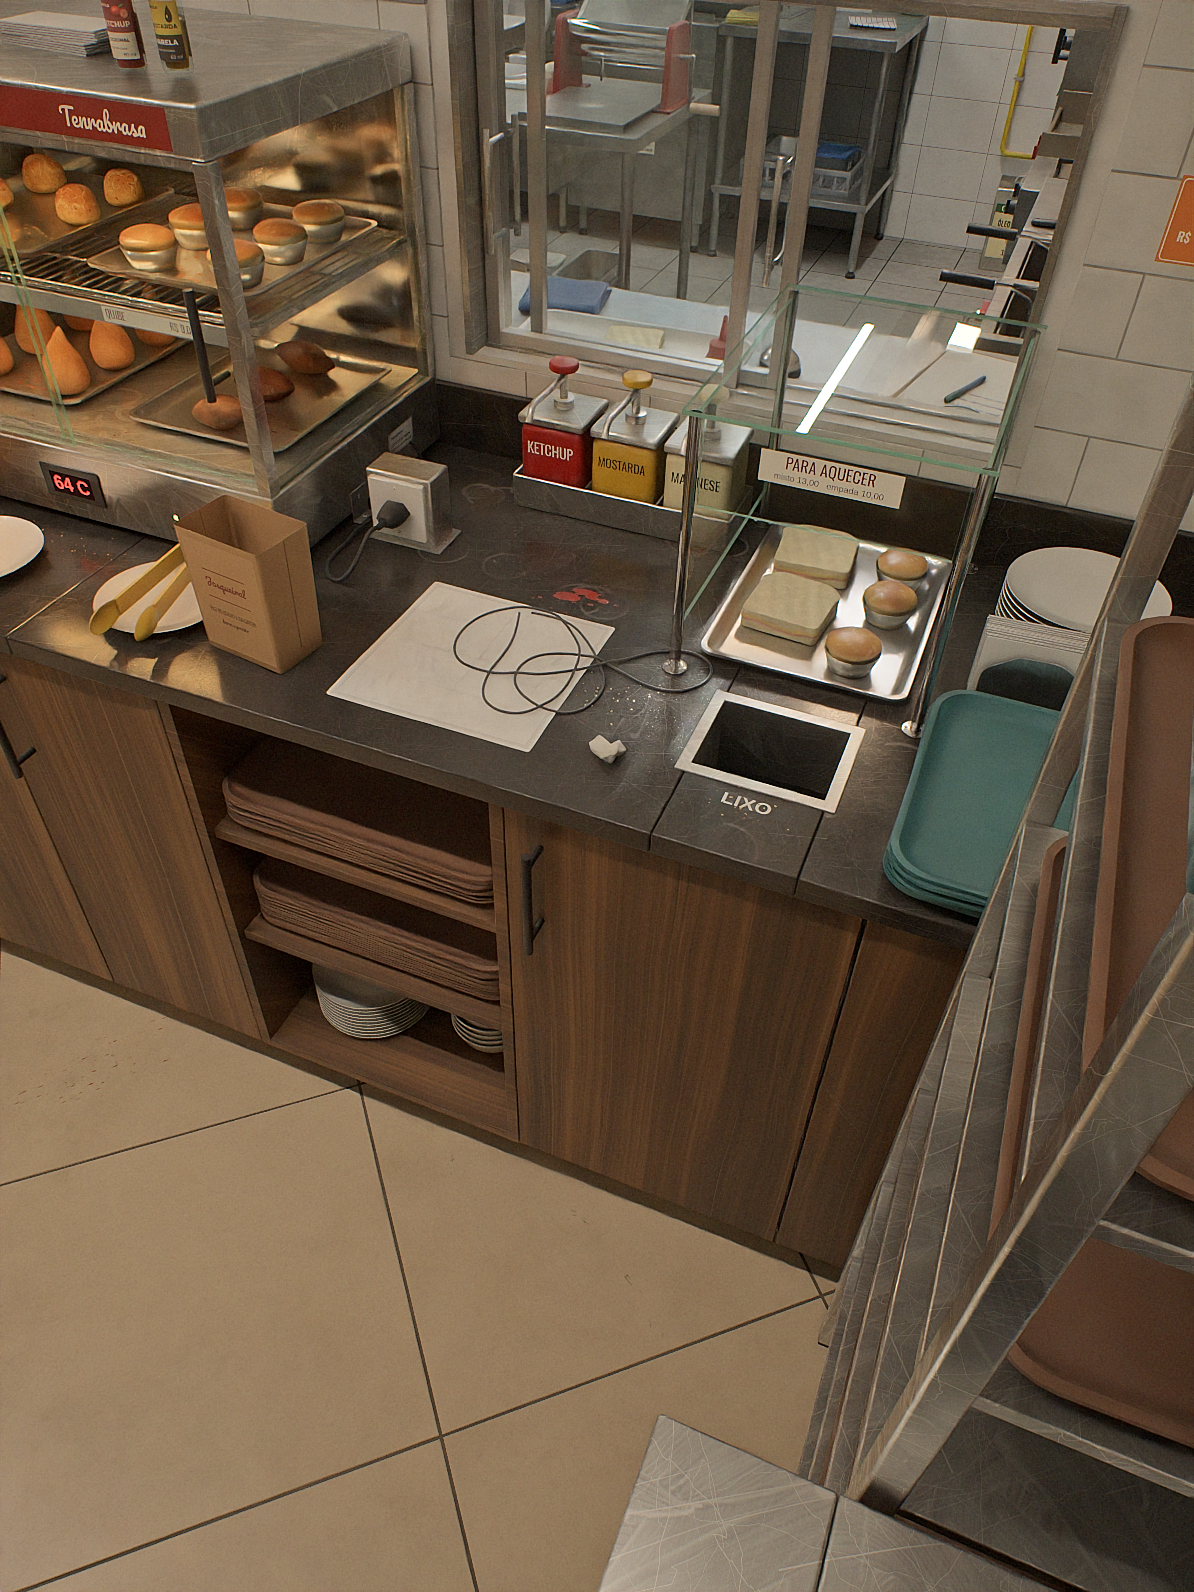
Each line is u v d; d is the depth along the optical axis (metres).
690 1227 1.814
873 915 1.139
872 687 1.376
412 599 1.499
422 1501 1.525
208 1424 1.588
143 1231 1.788
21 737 1.593
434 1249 1.778
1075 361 1.400
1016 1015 0.785
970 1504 0.743
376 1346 1.670
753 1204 1.633
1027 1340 0.617
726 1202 1.660
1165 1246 0.460
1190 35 1.163
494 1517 1.513
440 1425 1.595
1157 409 1.399
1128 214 1.282
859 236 4.916
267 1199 1.832
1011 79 4.903
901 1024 1.259
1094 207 1.297
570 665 1.400
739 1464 0.685
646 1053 1.492
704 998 1.367
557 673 1.385
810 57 1.364
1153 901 0.591
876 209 5.428
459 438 1.808
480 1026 1.802
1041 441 1.477
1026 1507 0.742
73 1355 1.651
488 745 1.287
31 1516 1.502
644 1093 1.556
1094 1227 0.429
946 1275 0.651
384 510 1.533
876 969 1.218
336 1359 1.655
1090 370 1.400
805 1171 1.525
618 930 1.348
